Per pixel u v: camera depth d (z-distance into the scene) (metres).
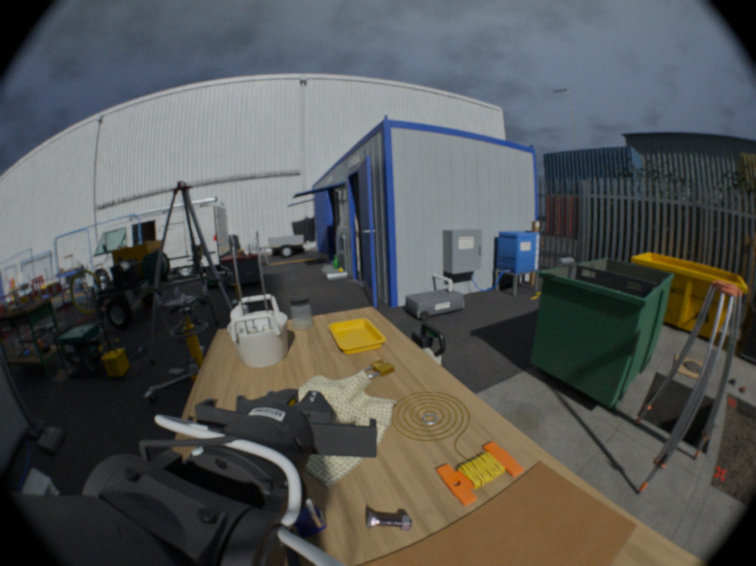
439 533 0.239
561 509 0.224
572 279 1.473
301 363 0.705
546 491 0.265
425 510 0.282
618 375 1.149
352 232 5.257
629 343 1.090
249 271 5.218
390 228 3.479
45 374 1.231
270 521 0.059
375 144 3.514
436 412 0.497
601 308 1.283
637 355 1.199
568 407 1.445
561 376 1.592
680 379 1.213
